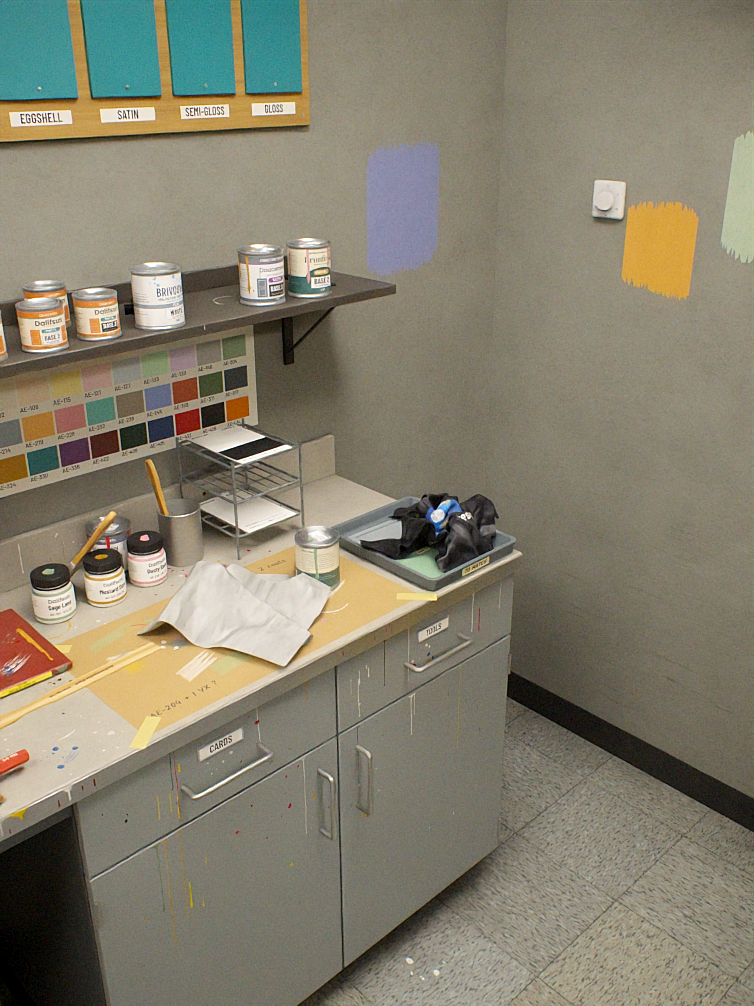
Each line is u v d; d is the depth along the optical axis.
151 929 1.574
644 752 2.691
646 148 2.177
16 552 1.836
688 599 2.443
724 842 2.467
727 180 2.064
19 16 1.558
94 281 1.804
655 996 2.061
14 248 1.683
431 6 2.170
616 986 2.084
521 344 2.599
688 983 2.090
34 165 1.664
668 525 2.423
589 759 2.764
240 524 1.981
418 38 2.171
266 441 1.995
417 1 2.138
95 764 1.389
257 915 1.754
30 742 1.435
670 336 2.268
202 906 1.643
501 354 2.660
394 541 1.974
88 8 1.629
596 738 2.809
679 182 2.144
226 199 1.949
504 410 2.711
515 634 2.937
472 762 2.119
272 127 1.974
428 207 2.349
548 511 2.699
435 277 2.439
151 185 1.827
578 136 2.294
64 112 1.661
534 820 2.543
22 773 1.372
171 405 2.002
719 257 2.126
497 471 2.797
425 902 2.157
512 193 2.479
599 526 2.583
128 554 1.852
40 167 1.672
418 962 2.142
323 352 2.252
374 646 1.759
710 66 2.021
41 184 1.682
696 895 2.311
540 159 2.389
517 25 2.328
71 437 1.865
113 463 1.947
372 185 2.205
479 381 2.685
